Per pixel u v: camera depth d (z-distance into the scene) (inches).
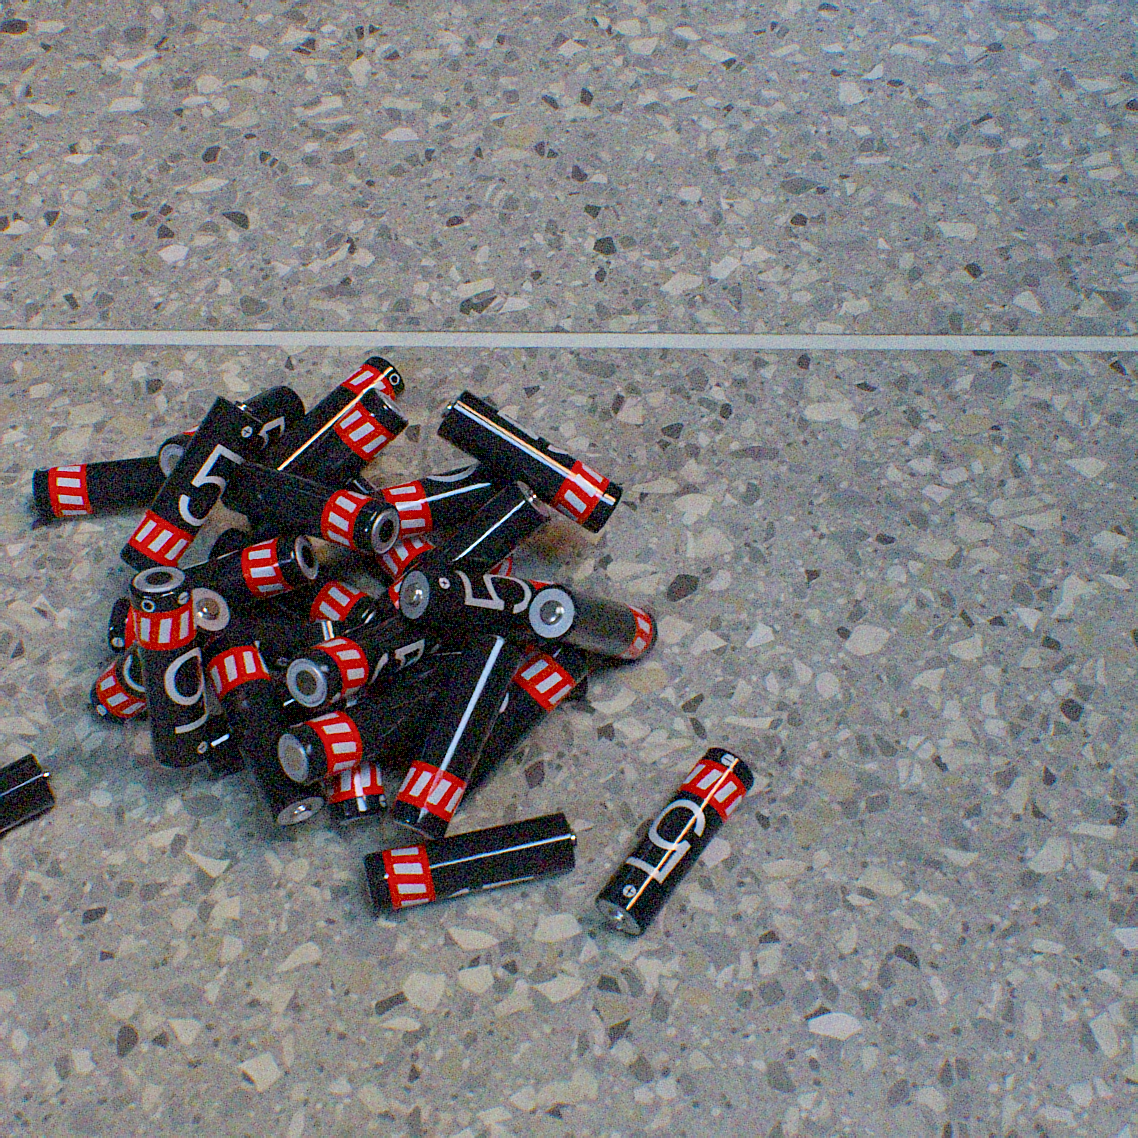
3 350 21.99
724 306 21.96
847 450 20.62
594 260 22.48
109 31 25.37
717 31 24.88
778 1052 16.64
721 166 23.36
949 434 20.70
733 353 21.52
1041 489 20.21
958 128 23.60
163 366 21.74
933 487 20.28
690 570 19.76
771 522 20.09
